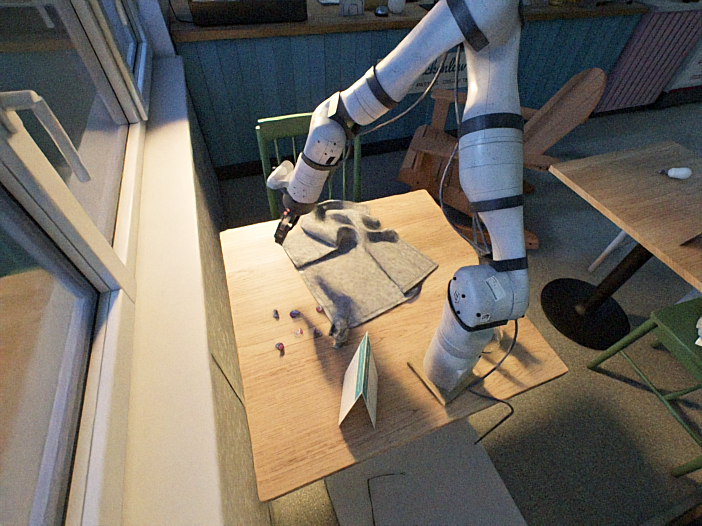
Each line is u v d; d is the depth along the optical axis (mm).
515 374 759
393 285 905
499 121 471
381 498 828
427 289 906
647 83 3168
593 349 1629
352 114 587
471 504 828
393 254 962
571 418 1411
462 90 2557
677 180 1316
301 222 1022
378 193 2359
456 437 927
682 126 3281
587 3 2441
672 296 1870
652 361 1602
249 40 1842
